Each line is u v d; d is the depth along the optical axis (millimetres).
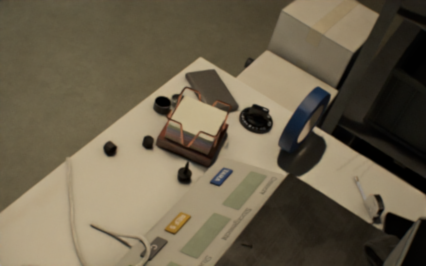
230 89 1060
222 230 756
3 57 2268
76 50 2400
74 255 747
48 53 2347
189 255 723
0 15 2451
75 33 2479
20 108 2098
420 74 1600
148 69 2420
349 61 1850
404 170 1965
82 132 2088
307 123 989
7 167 1897
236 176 850
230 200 804
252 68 1888
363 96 1727
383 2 3366
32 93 2166
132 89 2311
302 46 1923
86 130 2100
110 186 842
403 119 1562
